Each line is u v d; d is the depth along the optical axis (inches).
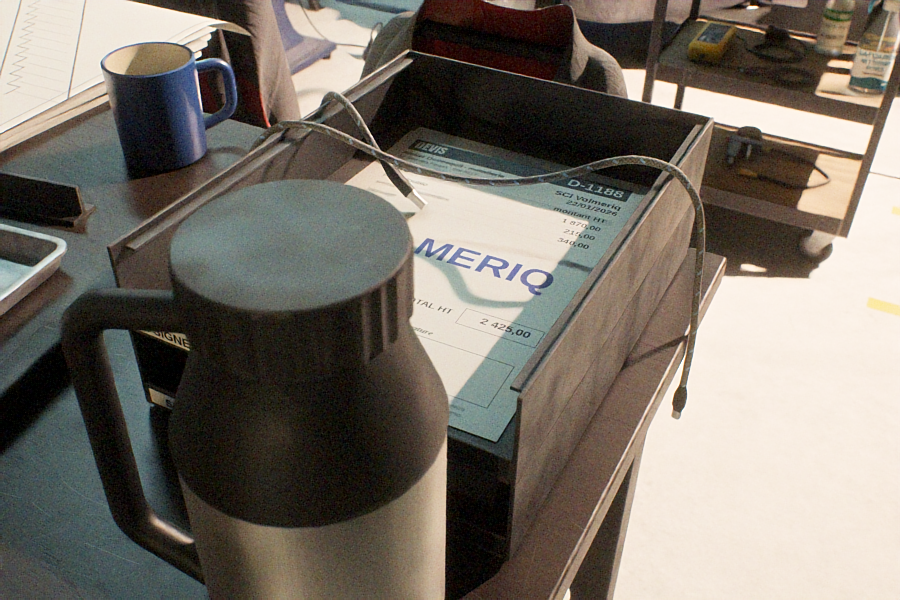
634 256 21.48
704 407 76.91
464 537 19.48
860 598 61.96
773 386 79.15
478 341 21.12
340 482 11.76
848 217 87.91
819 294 90.17
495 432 18.75
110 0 44.90
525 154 28.66
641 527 66.60
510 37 38.75
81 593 18.64
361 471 11.85
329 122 26.57
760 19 124.94
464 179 24.49
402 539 12.96
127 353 24.74
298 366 10.85
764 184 94.78
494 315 21.92
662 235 23.93
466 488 20.35
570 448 21.41
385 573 13.12
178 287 10.86
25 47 39.85
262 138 25.11
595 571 36.28
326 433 11.54
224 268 11.05
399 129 29.96
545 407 18.04
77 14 43.14
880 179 109.17
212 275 10.93
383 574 13.10
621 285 21.12
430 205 26.01
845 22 89.75
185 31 41.46
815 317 87.15
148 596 18.61
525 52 38.14
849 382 79.70
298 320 10.46
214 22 42.77
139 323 12.74
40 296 26.76
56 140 34.73
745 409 76.78
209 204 12.25
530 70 40.20
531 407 17.07
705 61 88.34
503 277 23.19
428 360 13.24
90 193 31.57
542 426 18.29
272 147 24.36
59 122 35.86
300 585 12.68
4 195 30.84
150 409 23.00
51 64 38.38
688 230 27.56
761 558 64.52
